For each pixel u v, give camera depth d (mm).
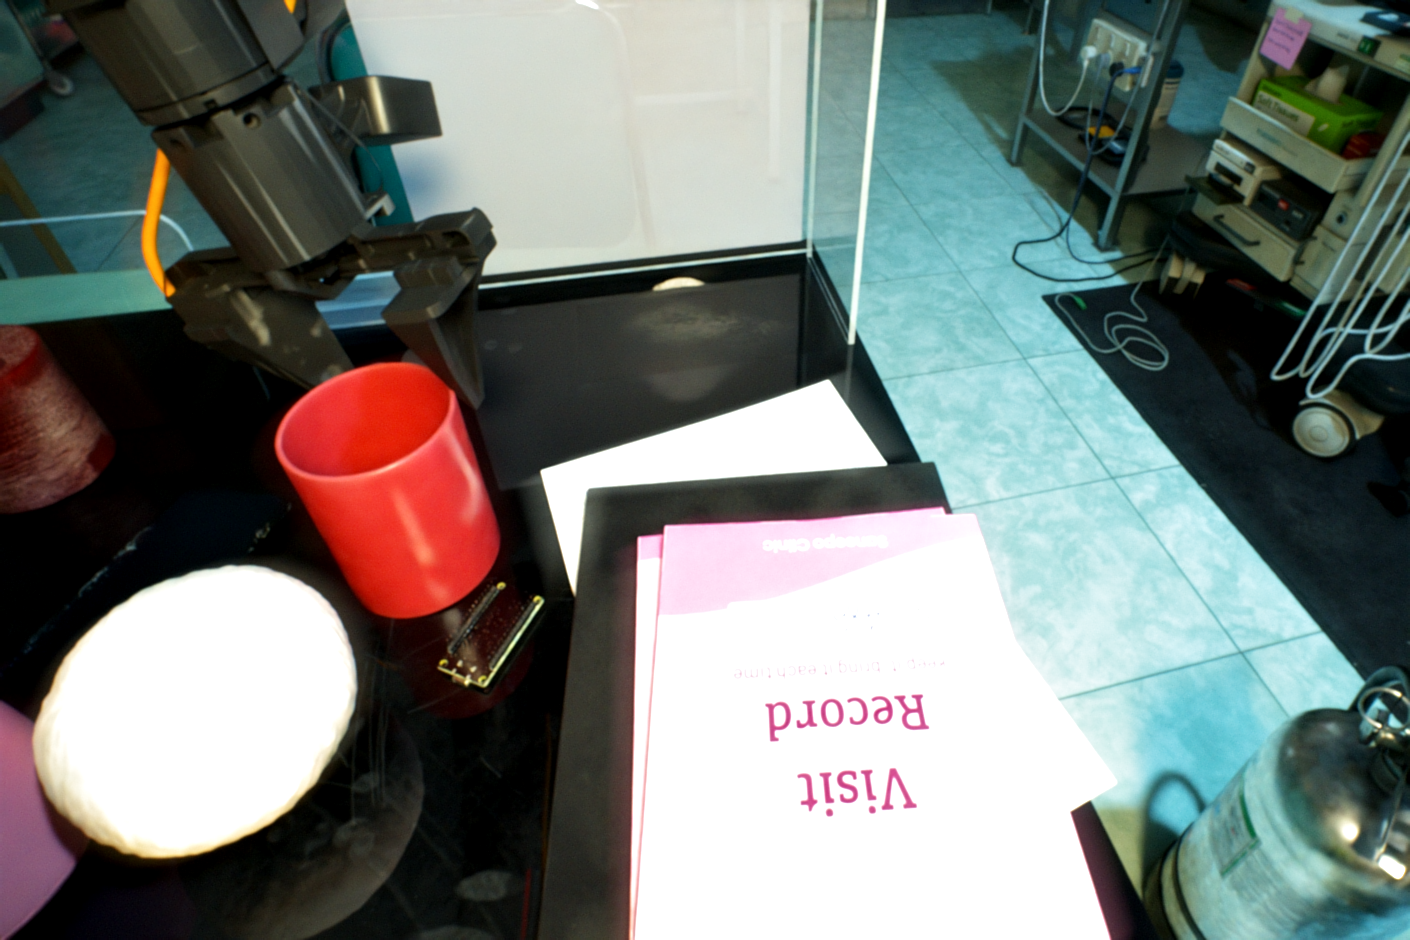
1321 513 1490
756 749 325
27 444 418
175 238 2144
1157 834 1051
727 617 372
